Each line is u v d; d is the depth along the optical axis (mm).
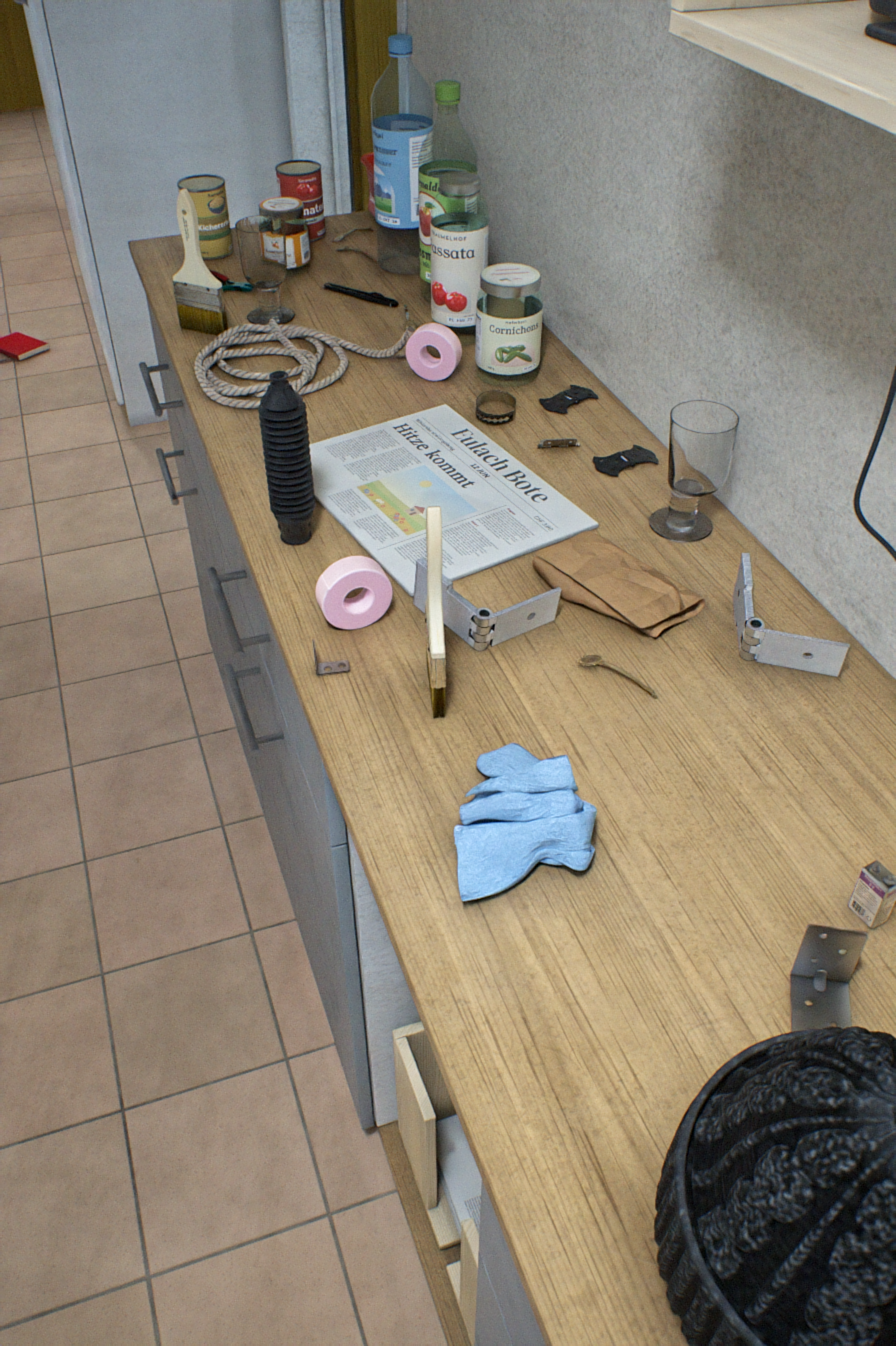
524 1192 669
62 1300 1448
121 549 2723
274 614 1088
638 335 1335
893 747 952
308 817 1290
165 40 2596
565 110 1379
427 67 1798
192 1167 1583
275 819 1765
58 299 3847
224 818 2075
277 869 1986
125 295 2938
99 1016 1764
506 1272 754
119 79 2614
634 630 1070
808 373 1040
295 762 1289
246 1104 1654
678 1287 593
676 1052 738
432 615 930
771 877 847
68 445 3098
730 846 870
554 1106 710
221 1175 1574
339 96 2724
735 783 920
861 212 922
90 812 2085
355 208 2930
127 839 2037
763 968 787
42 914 1911
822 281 990
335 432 1354
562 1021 756
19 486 2939
